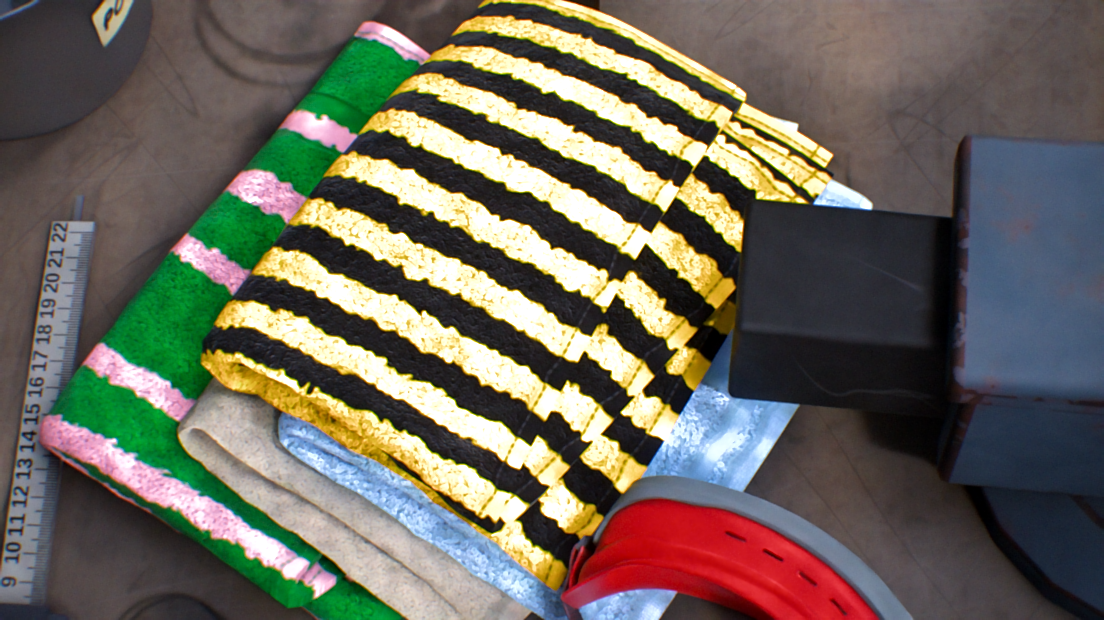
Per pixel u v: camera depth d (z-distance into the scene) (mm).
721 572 607
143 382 692
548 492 656
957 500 684
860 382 640
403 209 677
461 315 661
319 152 729
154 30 780
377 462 654
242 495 671
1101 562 648
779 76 760
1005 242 607
